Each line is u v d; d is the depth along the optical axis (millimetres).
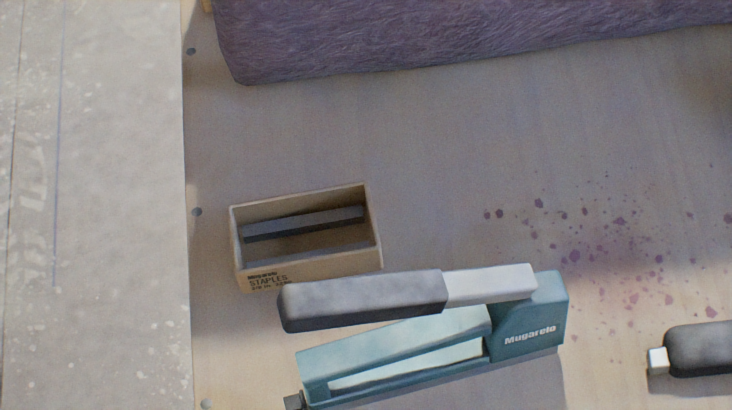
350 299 728
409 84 996
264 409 849
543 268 895
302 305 718
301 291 724
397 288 739
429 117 976
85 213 1986
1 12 2247
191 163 968
